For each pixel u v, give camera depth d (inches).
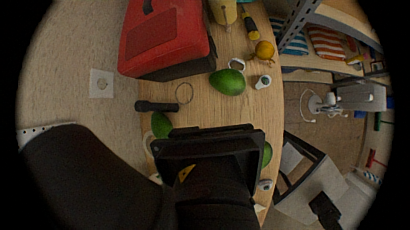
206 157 3.14
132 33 7.07
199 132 4.41
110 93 10.90
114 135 11.71
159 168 3.36
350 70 14.25
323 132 35.15
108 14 8.15
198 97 13.47
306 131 37.88
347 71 14.78
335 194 10.01
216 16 10.52
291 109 39.35
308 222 11.66
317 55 17.77
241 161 3.96
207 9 12.08
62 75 5.03
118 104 12.52
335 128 32.76
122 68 7.68
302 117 38.12
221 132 4.29
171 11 6.03
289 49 18.28
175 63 8.46
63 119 5.51
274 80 11.07
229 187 2.12
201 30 6.21
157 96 14.96
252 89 11.83
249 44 11.36
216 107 13.03
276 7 17.14
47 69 3.28
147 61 7.29
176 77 12.92
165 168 3.80
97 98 9.47
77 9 3.88
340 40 13.46
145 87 15.44
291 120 39.66
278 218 26.50
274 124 11.47
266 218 28.36
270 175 11.90
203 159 3.06
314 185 11.80
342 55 13.26
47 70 3.30
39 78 2.62
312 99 35.42
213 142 3.73
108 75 10.37
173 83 14.17
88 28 6.37
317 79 31.51
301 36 16.91
